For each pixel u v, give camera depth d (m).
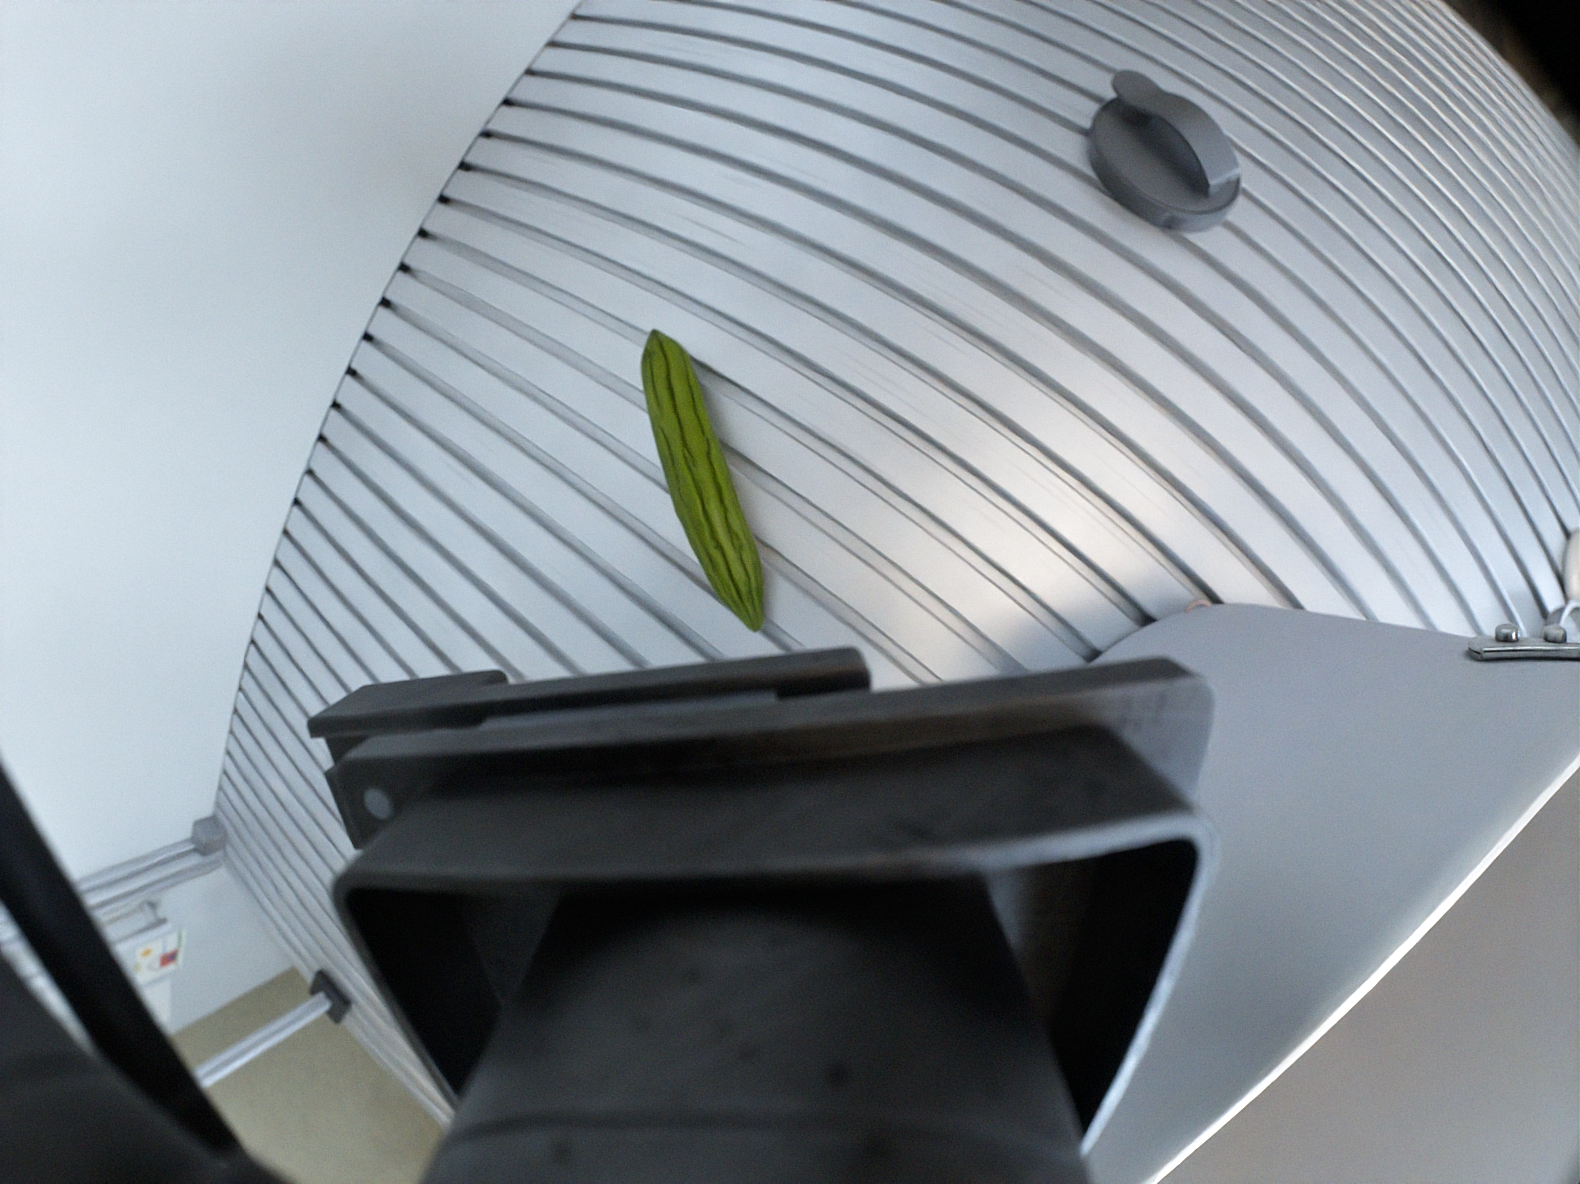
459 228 0.407
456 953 0.073
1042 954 0.063
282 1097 1.203
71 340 0.254
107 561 0.384
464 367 0.421
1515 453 0.117
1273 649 0.148
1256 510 0.232
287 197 0.315
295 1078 1.271
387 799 0.072
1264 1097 0.181
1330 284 0.177
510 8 0.301
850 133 0.285
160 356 0.322
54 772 0.429
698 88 0.314
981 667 0.313
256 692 0.596
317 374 0.453
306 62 0.240
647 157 0.339
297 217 0.333
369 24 0.245
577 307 0.390
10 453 0.258
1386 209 0.133
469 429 0.427
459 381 0.425
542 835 0.054
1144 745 0.053
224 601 0.526
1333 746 0.089
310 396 0.463
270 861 0.649
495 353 0.409
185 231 0.273
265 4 0.184
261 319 0.373
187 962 0.918
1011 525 0.295
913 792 0.050
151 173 0.222
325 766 0.556
